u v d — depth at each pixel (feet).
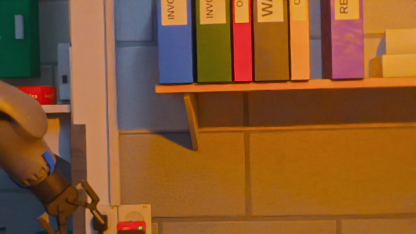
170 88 6.564
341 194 7.358
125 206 7.468
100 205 7.489
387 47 6.734
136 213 7.460
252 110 7.404
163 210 7.474
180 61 6.488
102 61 7.497
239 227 7.429
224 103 7.425
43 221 6.342
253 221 7.422
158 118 7.468
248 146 7.419
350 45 6.391
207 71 6.473
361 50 6.387
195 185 7.451
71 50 7.518
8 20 10.075
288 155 7.388
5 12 10.076
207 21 6.467
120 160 7.497
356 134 7.342
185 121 7.451
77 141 7.517
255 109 7.402
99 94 7.502
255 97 7.401
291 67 6.427
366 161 7.338
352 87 6.464
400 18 7.302
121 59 7.487
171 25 6.490
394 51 6.726
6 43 10.080
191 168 7.452
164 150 7.467
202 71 6.475
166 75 6.498
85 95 7.512
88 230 7.495
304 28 6.415
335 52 6.399
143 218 7.456
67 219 10.475
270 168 7.401
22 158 6.172
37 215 10.503
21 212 10.518
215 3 6.462
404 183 7.317
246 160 7.421
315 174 7.372
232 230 7.434
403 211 7.321
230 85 6.529
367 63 7.327
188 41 6.481
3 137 6.077
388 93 7.317
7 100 6.001
